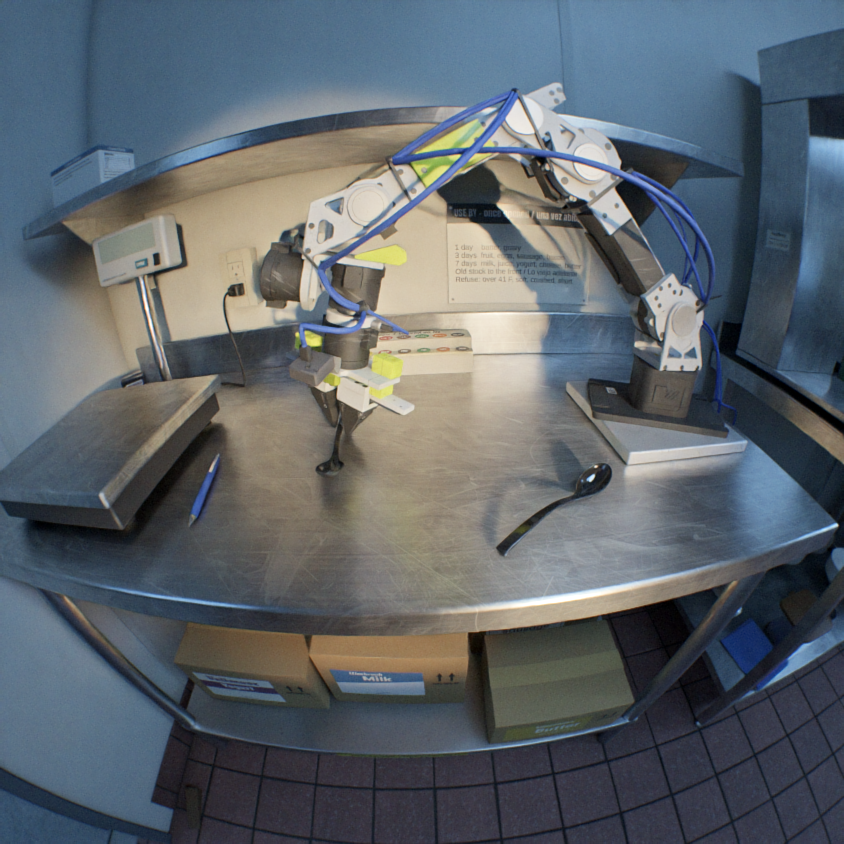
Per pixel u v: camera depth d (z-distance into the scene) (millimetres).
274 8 391
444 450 467
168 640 801
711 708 686
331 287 359
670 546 306
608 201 335
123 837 425
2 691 271
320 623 279
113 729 498
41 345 475
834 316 516
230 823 567
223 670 638
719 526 317
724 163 357
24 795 198
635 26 409
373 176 601
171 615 284
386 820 631
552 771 720
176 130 502
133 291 666
